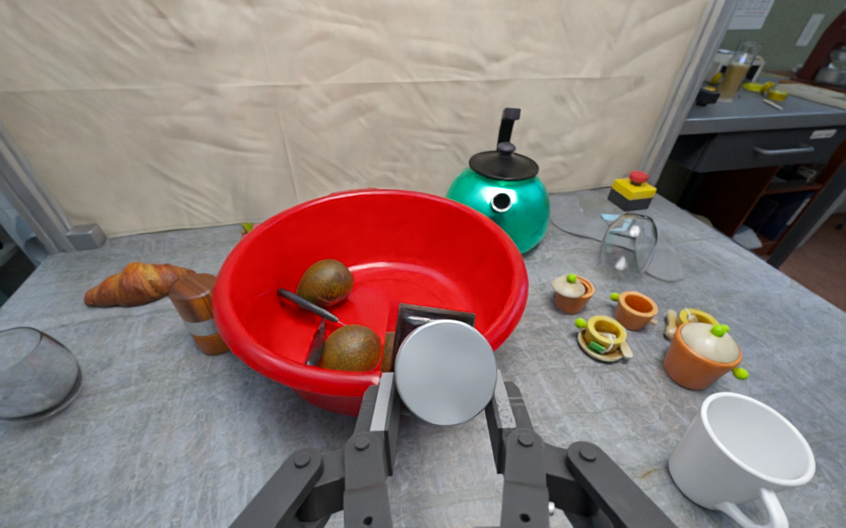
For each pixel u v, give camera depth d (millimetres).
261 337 466
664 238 751
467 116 753
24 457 395
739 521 327
